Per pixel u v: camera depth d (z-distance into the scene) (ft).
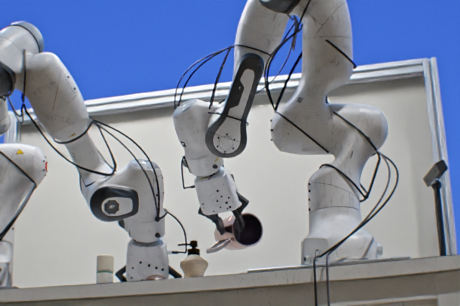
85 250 8.769
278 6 6.351
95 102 9.171
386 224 8.099
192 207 8.641
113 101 9.125
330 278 5.413
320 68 6.195
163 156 8.908
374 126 6.189
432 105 8.241
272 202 8.453
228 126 6.850
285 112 6.234
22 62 6.117
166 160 8.884
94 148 6.738
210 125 6.926
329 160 8.453
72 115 6.183
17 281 8.840
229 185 7.374
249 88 6.795
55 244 8.875
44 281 8.765
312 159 8.500
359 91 8.618
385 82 8.582
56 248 8.856
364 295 5.356
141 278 6.831
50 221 8.978
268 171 8.571
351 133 6.151
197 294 5.625
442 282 5.260
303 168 8.492
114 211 6.486
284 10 6.376
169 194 8.749
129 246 6.778
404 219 8.072
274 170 8.559
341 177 6.034
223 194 7.401
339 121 6.177
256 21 6.747
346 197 5.991
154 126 9.050
